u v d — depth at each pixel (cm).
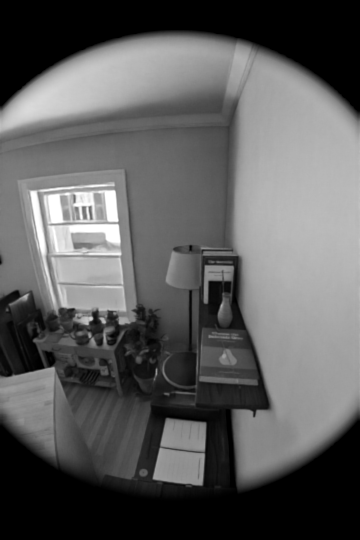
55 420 85.3
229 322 82.9
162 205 164.7
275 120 49.9
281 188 48.6
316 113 30.1
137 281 189.1
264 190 62.6
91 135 152.7
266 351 57.6
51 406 88.9
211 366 61.8
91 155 157.8
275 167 52.2
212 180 154.6
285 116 43.2
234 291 103.5
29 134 149.9
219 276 99.1
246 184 88.5
